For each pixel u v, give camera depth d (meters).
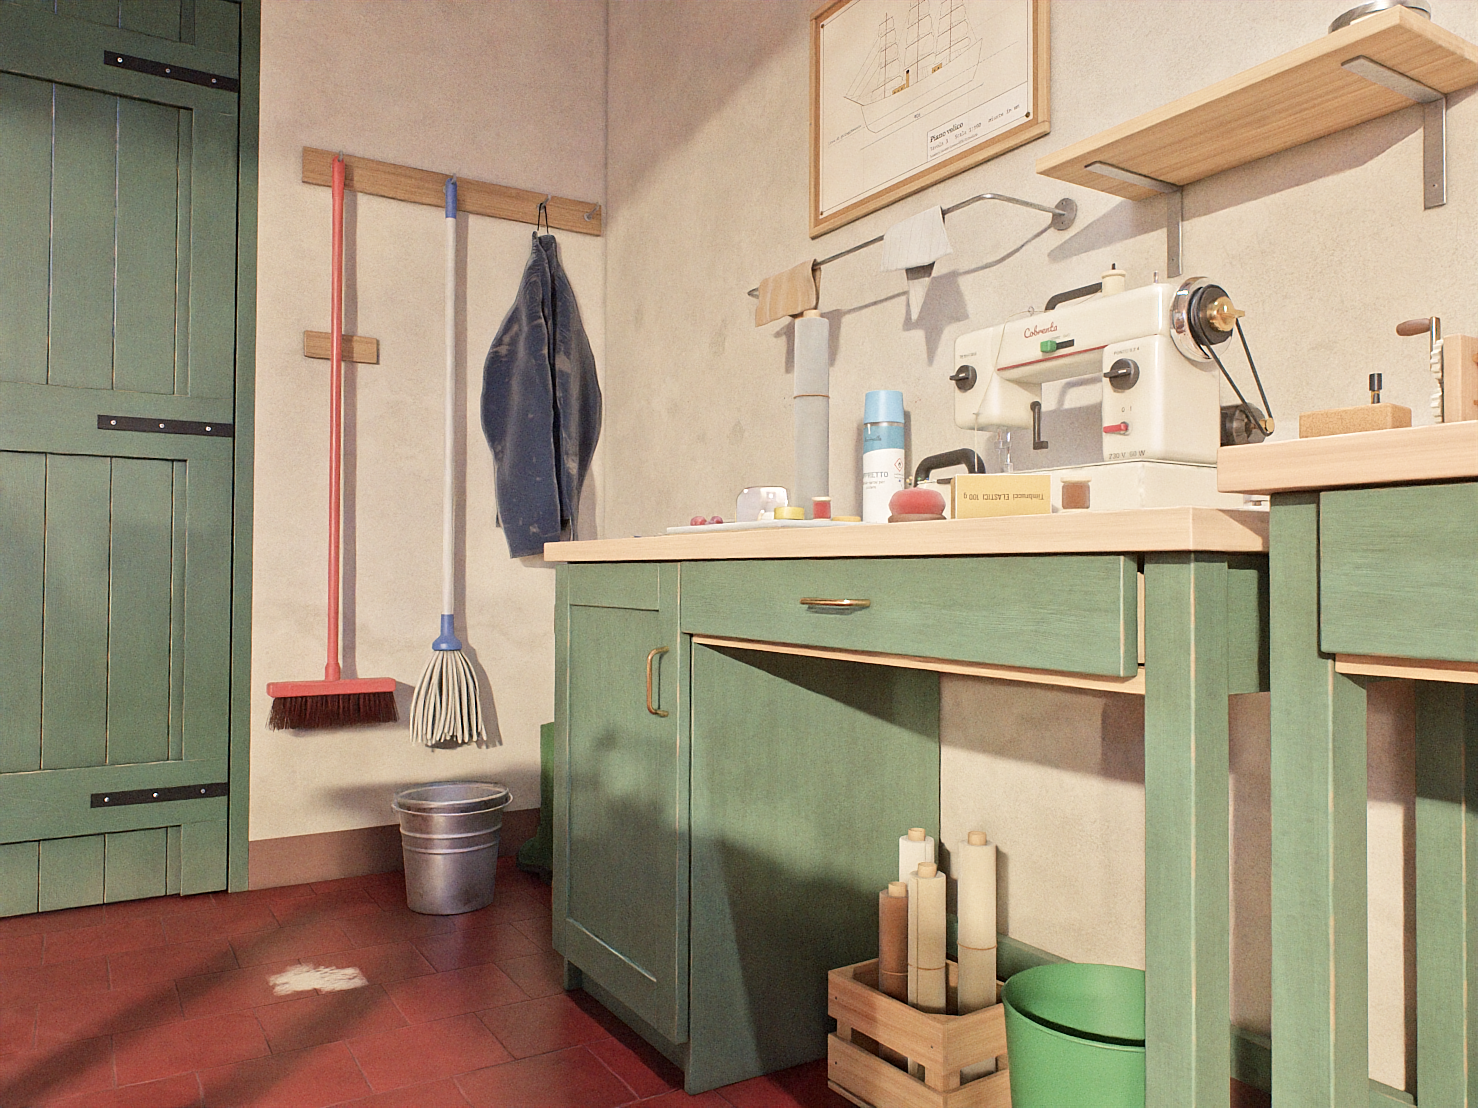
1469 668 0.654
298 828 2.451
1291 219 1.243
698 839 1.476
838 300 1.985
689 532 1.480
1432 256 1.113
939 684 1.738
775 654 1.547
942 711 1.731
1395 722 1.137
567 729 1.793
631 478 2.717
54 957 1.975
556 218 2.781
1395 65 1.040
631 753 1.600
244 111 2.413
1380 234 1.158
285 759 2.438
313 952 2.009
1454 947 1.025
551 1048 1.609
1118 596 0.848
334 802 2.492
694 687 1.476
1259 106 1.133
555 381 2.698
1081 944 1.486
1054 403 1.542
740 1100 1.453
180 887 2.333
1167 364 1.065
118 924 2.161
